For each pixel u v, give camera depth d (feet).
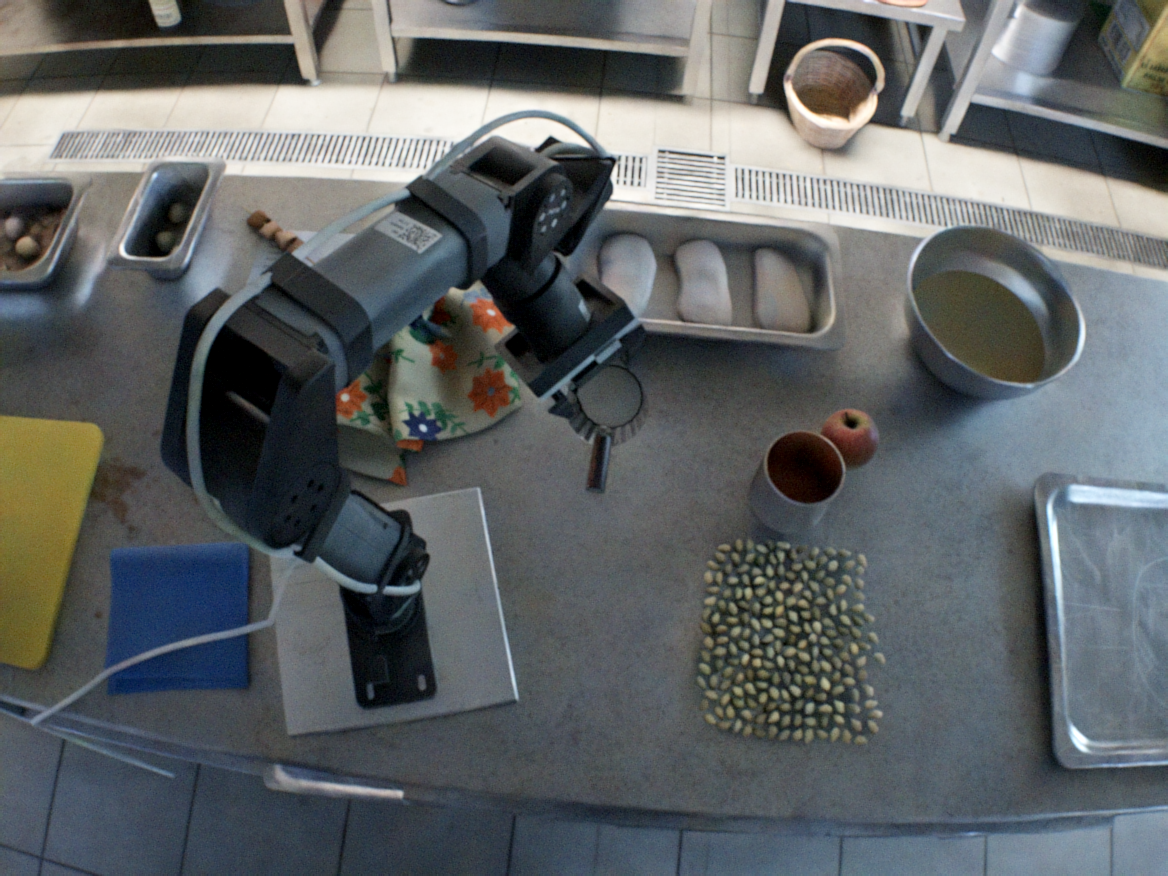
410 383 3.112
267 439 1.479
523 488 3.041
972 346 3.244
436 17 7.370
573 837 5.048
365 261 1.654
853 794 2.585
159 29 7.440
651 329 3.190
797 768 2.625
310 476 1.594
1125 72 7.288
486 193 1.821
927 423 3.189
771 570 2.893
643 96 7.858
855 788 2.593
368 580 2.258
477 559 2.864
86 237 3.521
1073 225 7.369
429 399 3.141
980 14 7.751
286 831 4.998
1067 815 2.532
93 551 2.886
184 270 3.384
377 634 2.709
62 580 2.798
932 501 3.046
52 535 2.865
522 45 8.159
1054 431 3.187
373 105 7.752
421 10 7.418
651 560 2.933
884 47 8.365
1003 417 3.209
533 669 2.760
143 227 3.365
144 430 3.106
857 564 2.936
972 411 3.218
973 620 2.846
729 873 4.953
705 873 4.956
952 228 3.243
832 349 3.184
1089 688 2.723
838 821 2.612
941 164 7.616
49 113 7.793
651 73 8.010
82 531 2.918
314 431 1.523
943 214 7.392
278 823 5.018
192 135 7.593
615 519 2.996
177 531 2.933
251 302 1.528
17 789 4.975
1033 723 2.677
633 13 7.441
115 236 3.258
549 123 7.665
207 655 2.696
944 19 6.590
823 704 2.718
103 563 2.868
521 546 2.946
